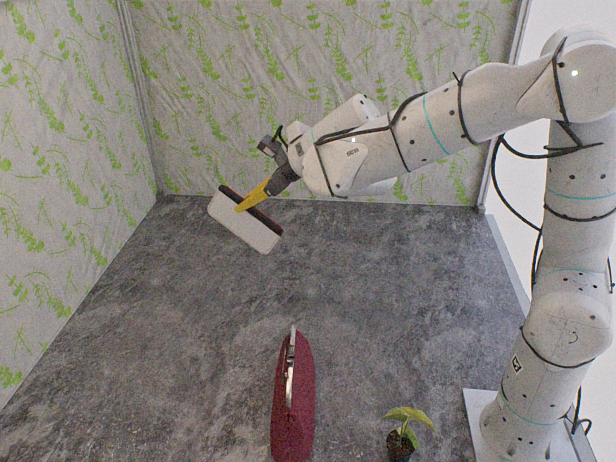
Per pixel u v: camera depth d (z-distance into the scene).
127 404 1.103
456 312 1.322
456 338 1.241
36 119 1.171
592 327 0.717
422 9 1.436
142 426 1.054
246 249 1.606
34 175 1.174
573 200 0.717
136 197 1.729
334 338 1.255
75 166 1.344
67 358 1.226
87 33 1.371
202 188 1.911
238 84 1.645
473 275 1.453
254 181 1.860
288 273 1.490
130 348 1.248
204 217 1.787
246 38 1.553
